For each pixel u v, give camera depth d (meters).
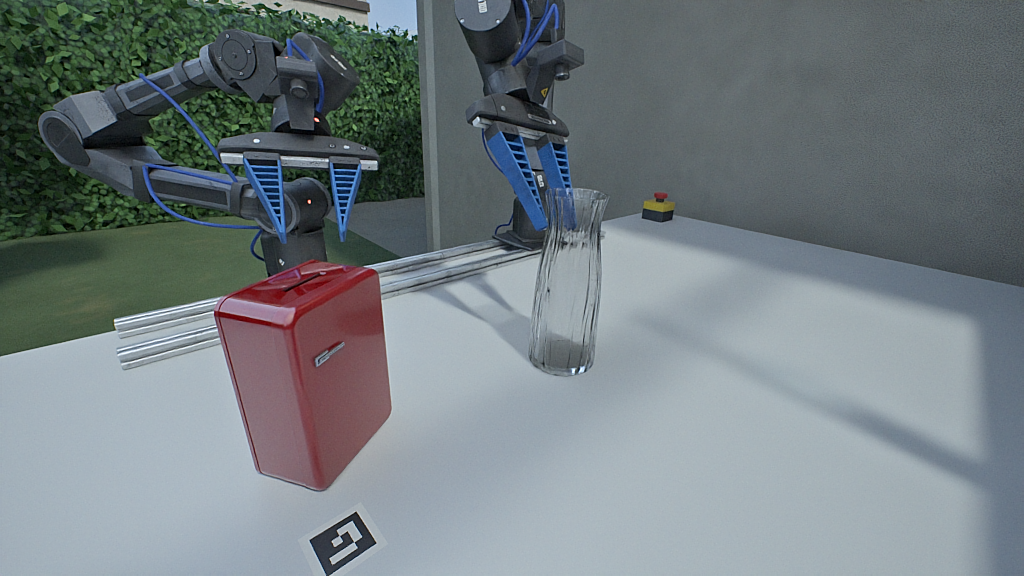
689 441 0.383
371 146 4.615
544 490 0.325
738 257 0.929
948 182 0.952
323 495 0.312
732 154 1.270
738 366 0.507
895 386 0.482
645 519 0.306
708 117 1.296
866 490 0.340
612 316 0.620
